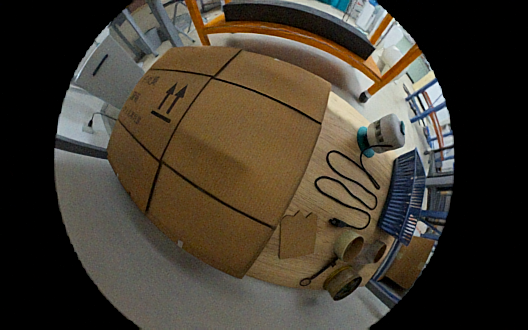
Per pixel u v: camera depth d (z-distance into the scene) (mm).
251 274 223
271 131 187
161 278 119
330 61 505
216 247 167
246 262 164
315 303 170
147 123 195
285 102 193
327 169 251
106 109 548
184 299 102
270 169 181
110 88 180
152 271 119
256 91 198
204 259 172
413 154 144
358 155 253
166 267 156
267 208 174
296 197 246
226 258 165
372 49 174
